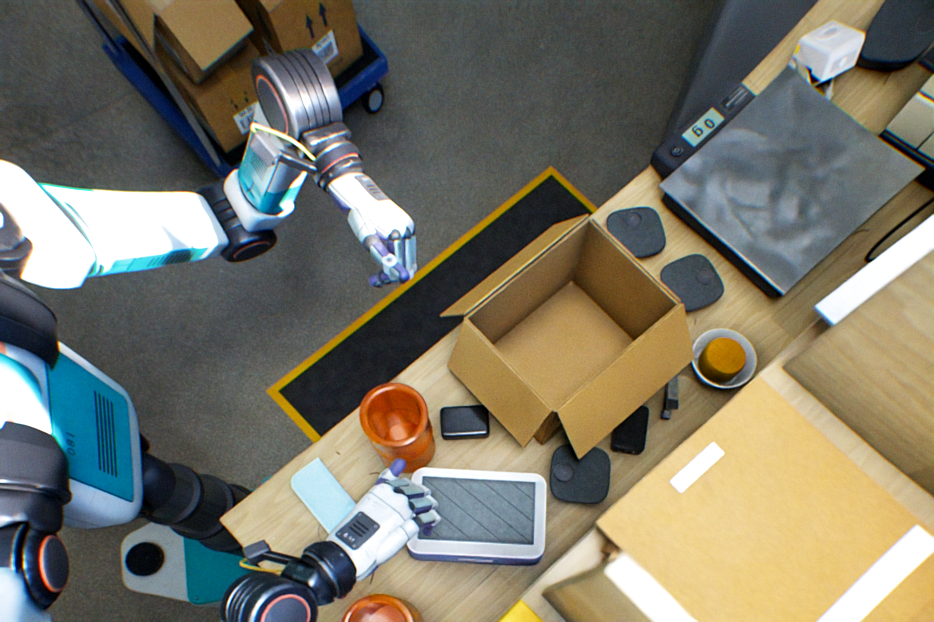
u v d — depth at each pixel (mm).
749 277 975
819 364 447
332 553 544
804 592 409
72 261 697
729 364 908
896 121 993
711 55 1582
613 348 949
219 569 1529
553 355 943
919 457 440
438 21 2198
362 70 1948
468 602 857
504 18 2208
